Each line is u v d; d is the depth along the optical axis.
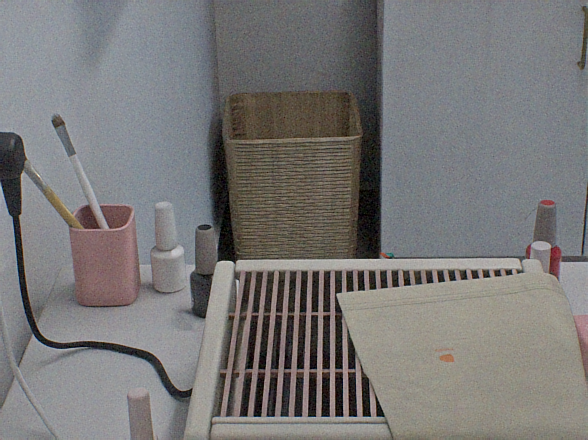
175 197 2.078
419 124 2.486
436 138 2.498
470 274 0.919
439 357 0.813
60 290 1.105
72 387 0.964
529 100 2.456
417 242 2.605
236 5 2.767
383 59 2.429
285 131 2.826
